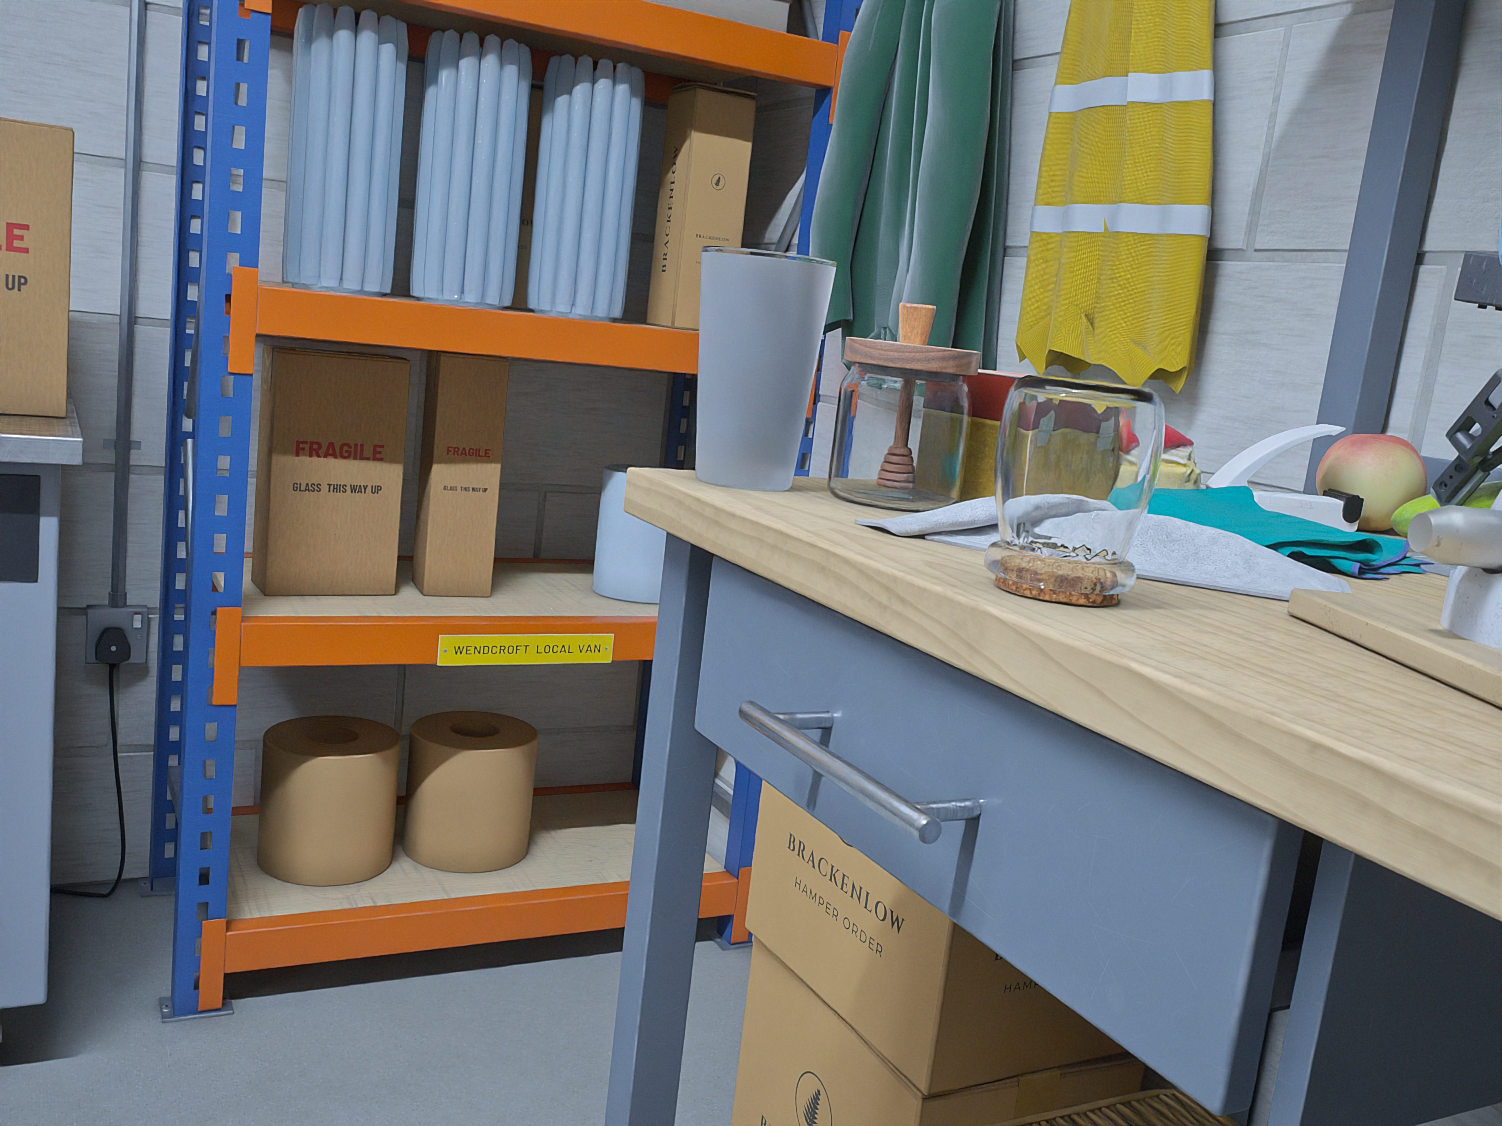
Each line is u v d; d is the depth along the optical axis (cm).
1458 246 115.6
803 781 74.0
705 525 82.5
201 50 201.1
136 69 195.8
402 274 221.0
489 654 192.1
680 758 94.6
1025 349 155.4
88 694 212.5
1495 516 54.3
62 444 146.8
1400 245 116.5
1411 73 114.1
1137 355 140.2
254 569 197.0
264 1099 167.9
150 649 215.3
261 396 193.7
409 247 220.7
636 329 192.2
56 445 146.6
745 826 218.7
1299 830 47.0
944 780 62.8
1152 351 138.4
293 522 191.1
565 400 238.0
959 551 72.8
